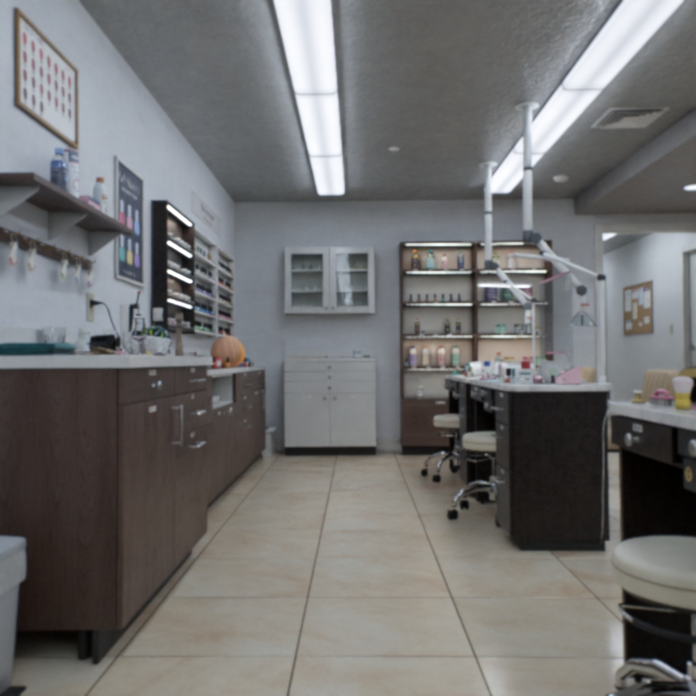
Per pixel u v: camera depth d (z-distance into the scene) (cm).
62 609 214.3
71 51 303.0
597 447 334.6
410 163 567.9
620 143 521.1
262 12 321.9
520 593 275.4
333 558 324.3
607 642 228.4
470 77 396.7
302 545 347.4
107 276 342.9
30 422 215.7
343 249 679.4
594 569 306.6
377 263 698.6
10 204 236.1
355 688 196.8
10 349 219.1
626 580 154.9
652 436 173.2
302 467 599.2
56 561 214.6
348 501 454.2
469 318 694.4
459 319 694.6
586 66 369.6
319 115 438.7
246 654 219.9
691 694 156.1
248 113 451.6
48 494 215.1
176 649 224.2
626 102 438.4
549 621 246.2
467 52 364.7
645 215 694.6
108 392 215.4
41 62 272.5
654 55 371.6
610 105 443.1
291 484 517.7
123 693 195.4
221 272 607.0
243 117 458.9
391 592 276.9
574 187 652.4
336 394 667.2
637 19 319.9
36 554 214.8
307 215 701.0
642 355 930.1
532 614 252.9
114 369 215.5
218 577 297.5
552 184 640.4
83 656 217.3
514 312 693.7
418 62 376.3
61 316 289.5
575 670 208.0
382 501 453.7
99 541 214.5
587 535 333.8
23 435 215.6
